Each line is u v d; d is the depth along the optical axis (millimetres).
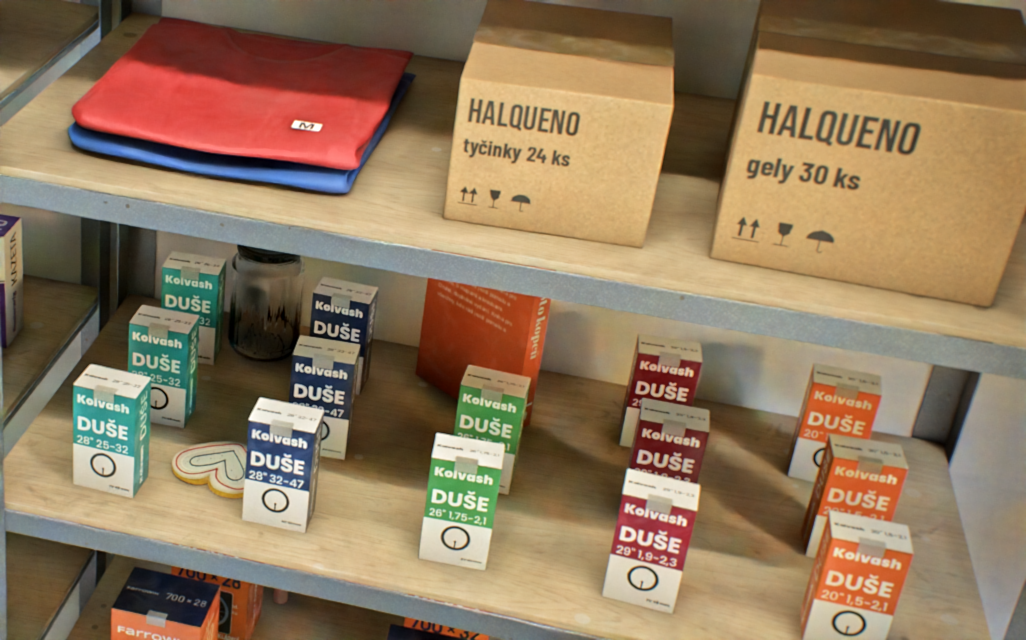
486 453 1349
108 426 1411
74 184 1250
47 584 1882
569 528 1451
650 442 1427
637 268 1175
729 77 1516
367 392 1638
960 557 1460
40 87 1706
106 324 1727
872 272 1166
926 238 1144
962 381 1602
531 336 1535
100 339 1697
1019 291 1183
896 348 1142
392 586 1360
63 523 1417
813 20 1245
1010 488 1646
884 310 1141
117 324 1729
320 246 1218
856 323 1140
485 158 1197
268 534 1408
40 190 1258
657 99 1155
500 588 1364
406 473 1510
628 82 1184
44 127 1336
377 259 1211
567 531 1446
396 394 1639
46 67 1494
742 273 1180
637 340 1558
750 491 1528
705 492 1520
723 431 1622
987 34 1236
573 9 1338
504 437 1462
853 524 1298
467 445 1358
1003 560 1687
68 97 1402
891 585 1287
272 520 1415
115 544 1414
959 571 1441
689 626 1340
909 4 1298
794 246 1174
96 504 1430
